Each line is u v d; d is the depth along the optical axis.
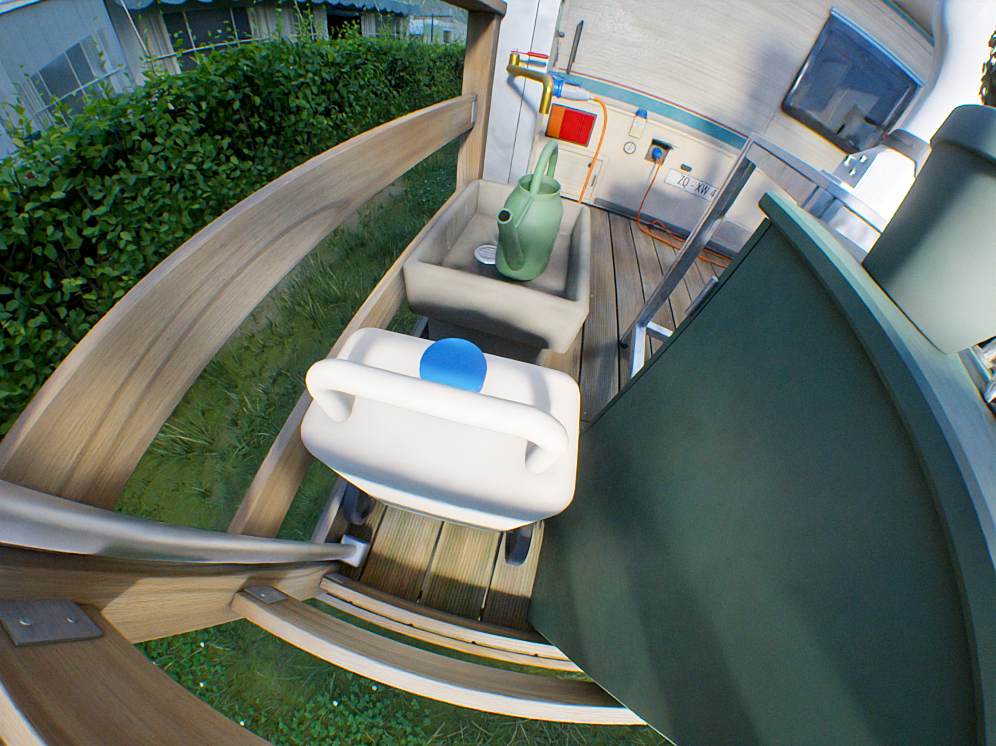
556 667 0.496
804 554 0.115
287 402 1.269
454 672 0.260
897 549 0.067
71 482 0.099
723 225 1.571
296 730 0.551
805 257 0.156
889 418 0.090
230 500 0.968
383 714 0.650
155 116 0.771
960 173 0.057
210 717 0.077
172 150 0.883
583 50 1.114
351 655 0.231
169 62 1.086
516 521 0.366
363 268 1.815
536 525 0.685
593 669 0.260
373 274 1.836
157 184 0.864
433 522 0.662
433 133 0.497
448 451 0.292
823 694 0.065
